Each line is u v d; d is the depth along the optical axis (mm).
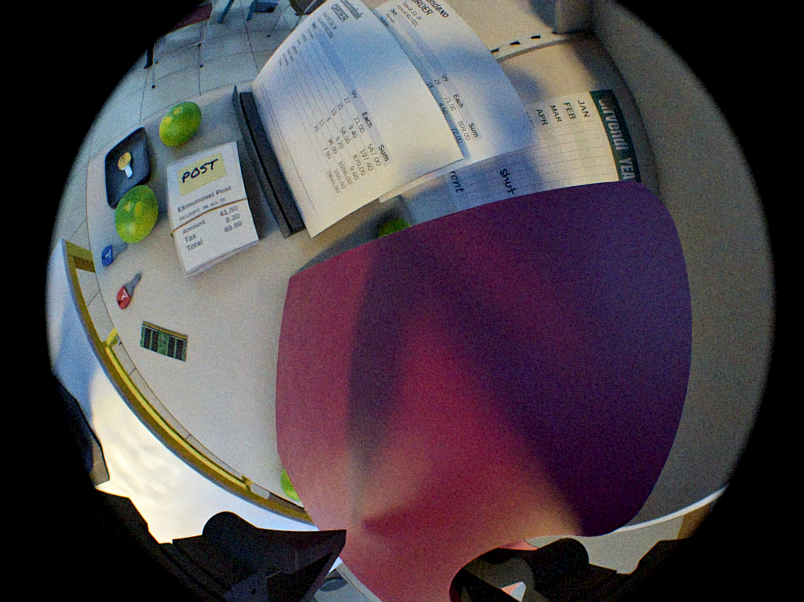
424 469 50
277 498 620
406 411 61
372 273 94
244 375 197
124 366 301
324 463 95
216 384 169
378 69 110
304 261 256
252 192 196
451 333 57
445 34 100
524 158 218
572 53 70
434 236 71
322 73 120
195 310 156
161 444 104
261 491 750
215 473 178
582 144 155
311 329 137
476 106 153
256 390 206
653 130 59
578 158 170
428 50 121
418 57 131
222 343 180
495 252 53
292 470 153
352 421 80
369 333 84
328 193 206
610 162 142
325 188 204
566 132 159
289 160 198
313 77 124
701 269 53
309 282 166
